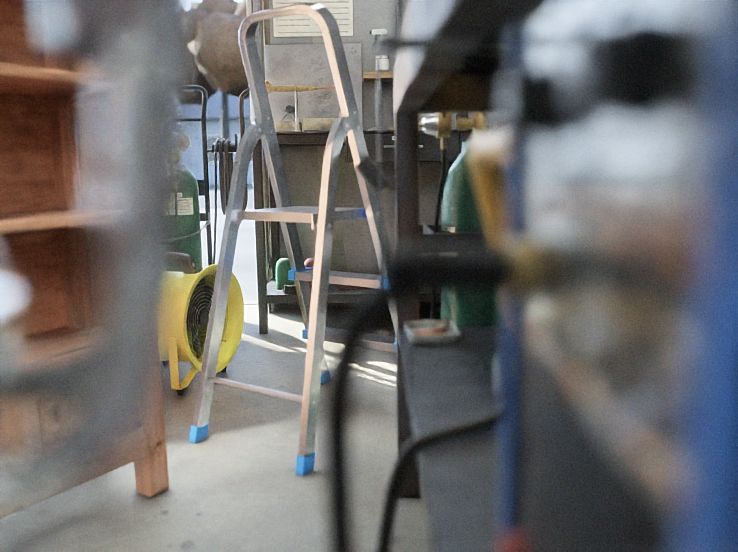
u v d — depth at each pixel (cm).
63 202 156.1
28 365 28.2
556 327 34.5
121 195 17.5
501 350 118.7
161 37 17.1
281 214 179.6
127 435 18.6
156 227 17.9
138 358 18.2
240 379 240.1
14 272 150.4
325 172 170.0
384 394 222.4
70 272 158.4
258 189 294.6
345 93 174.2
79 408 18.3
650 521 22.6
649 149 22.7
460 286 37.8
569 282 32.1
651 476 22.9
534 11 83.1
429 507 70.8
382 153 292.1
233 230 187.4
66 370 28.3
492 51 112.6
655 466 22.5
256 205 295.7
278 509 148.3
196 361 221.1
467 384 107.9
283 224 206.8
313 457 167.2
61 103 152.3
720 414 17.3
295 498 153.2
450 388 106.1
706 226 18.9
